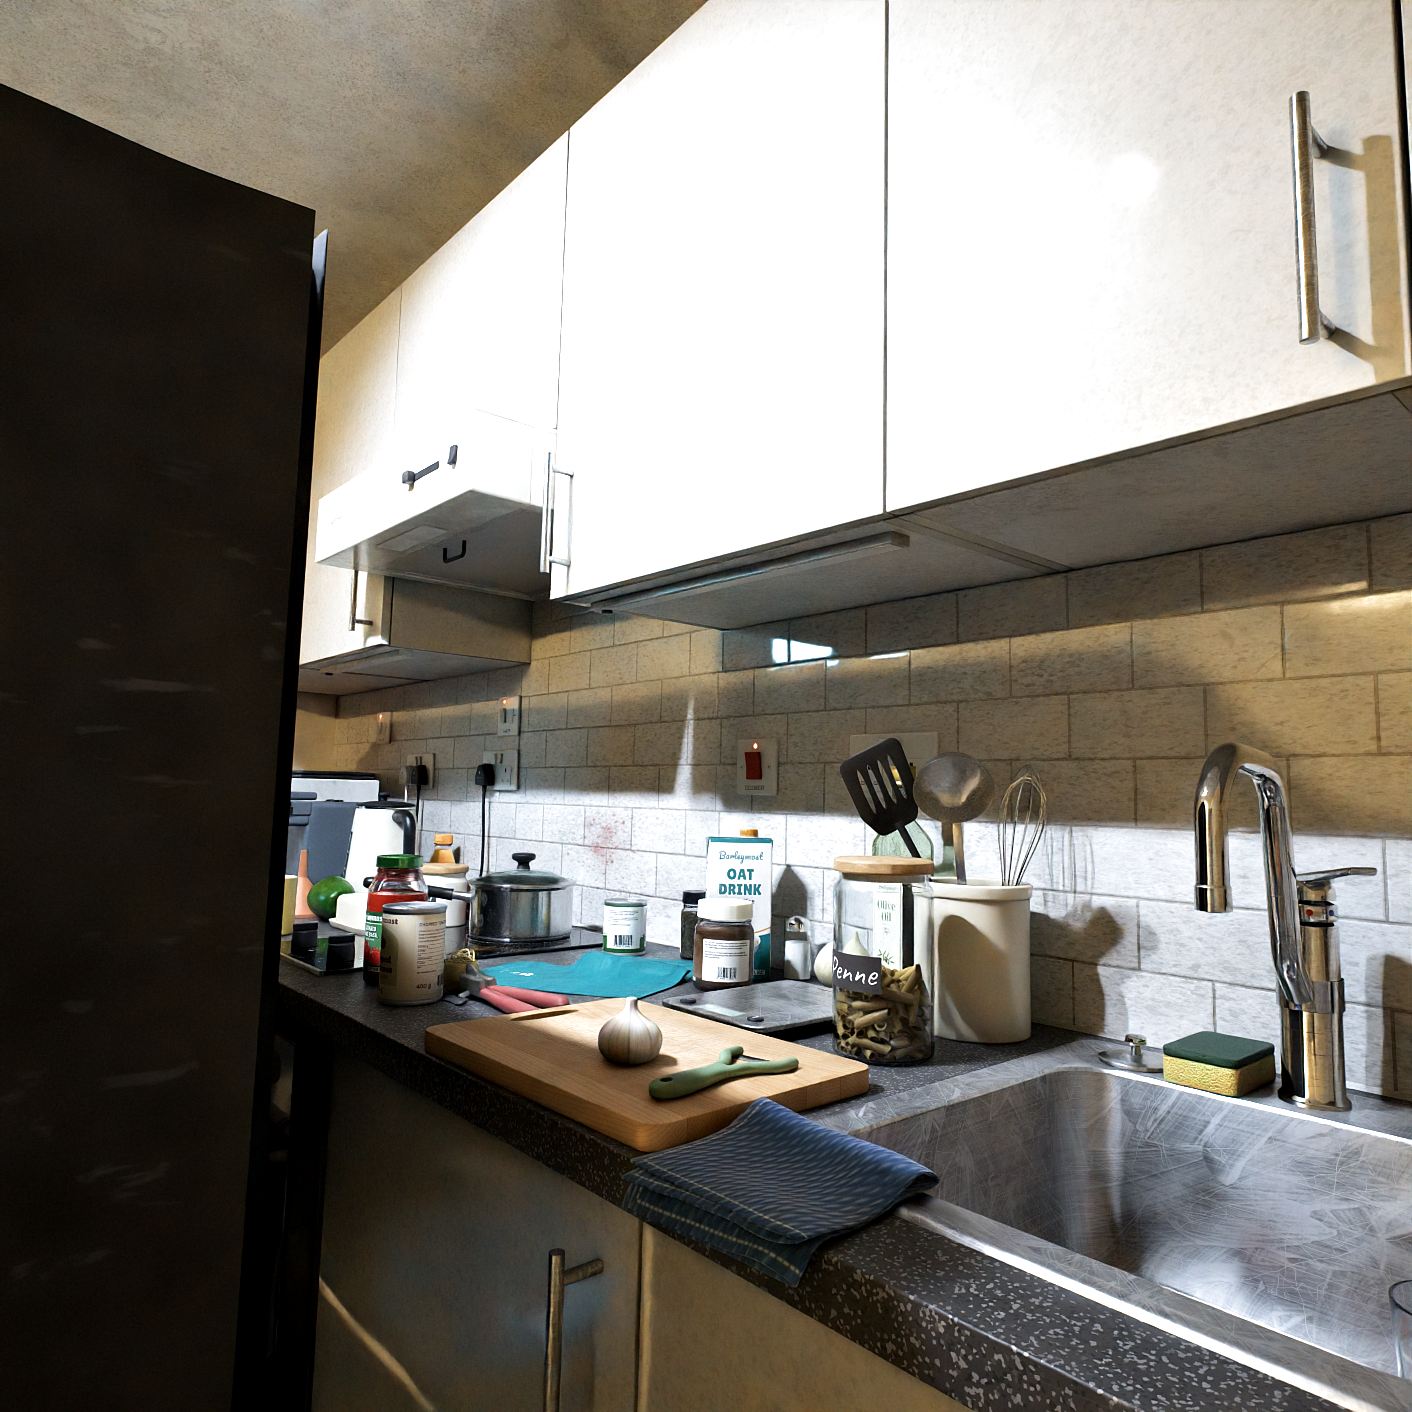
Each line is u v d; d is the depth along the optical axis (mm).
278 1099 1131
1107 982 1043
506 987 1113
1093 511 894
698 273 1167
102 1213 508
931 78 917
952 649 1230
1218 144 706
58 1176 494
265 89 1750
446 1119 906
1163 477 797
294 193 2055
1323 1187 761
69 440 516
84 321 524
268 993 582
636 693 1734
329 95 1761
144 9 1575
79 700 513
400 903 1180
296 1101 1102
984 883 1116
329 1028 1089
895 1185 593
